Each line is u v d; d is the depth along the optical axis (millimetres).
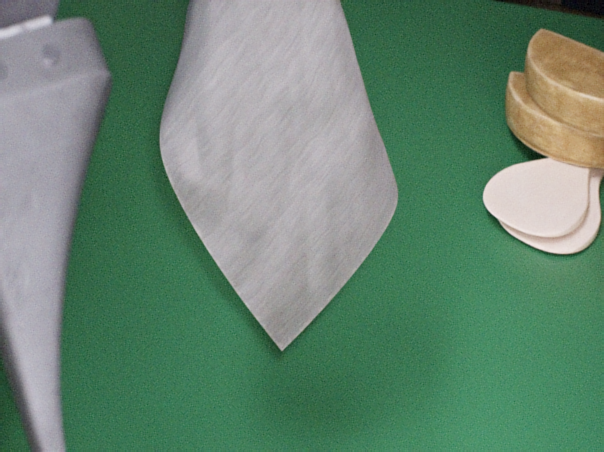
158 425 624
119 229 774
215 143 514
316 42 508
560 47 897
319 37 508
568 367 696
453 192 854
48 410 209
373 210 547
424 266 771
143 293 719
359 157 533
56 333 215
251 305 547
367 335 705
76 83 232
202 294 724
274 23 500
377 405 654
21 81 227
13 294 213
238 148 515
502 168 890
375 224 550
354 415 645
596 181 871
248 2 497
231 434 624
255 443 620
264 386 659
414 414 650
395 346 699
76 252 748
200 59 510
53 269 218
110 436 613
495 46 1081
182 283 731
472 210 835
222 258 534
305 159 523
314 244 541
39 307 215
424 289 750
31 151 224
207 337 690
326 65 513
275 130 515
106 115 902
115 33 1028
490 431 644
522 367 693
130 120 899
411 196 843
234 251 533
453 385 674
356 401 655
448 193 852
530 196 829
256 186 522
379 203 548
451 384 674
